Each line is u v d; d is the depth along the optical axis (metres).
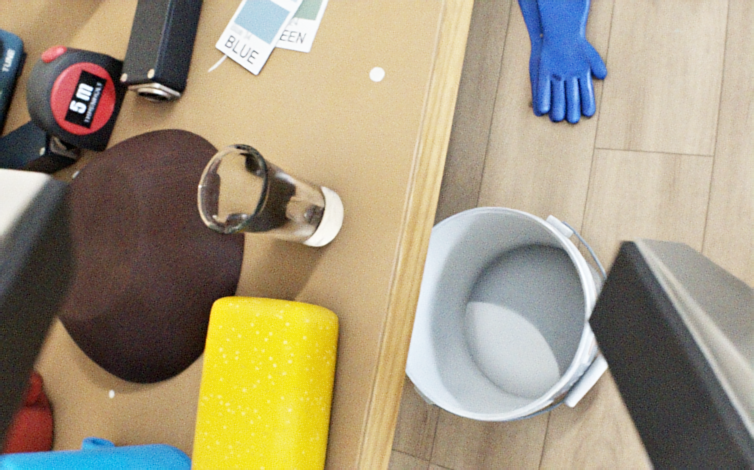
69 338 0.500
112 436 0.458
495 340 1.125
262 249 0.417
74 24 0.574
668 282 0.066
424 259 0.396
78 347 0.492
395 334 0.378
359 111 0.398
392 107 0.387
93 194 0.431
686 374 0.058
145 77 0.457
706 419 0.054
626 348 0.069
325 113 0.411
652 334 0.064
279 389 0.339
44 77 0.460
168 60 0.462
